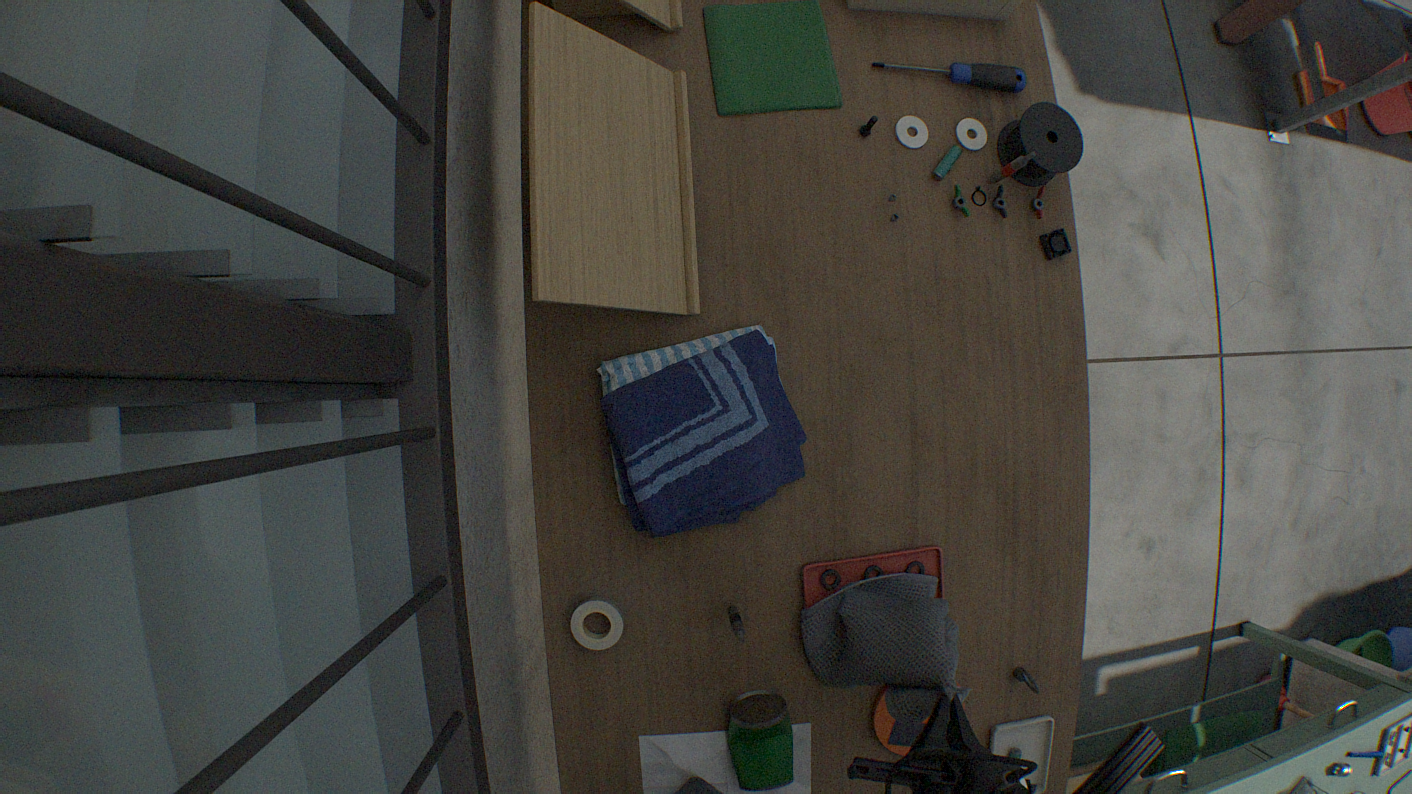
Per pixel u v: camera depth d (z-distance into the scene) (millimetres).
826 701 819
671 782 818
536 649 913
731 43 810
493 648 695
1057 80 1669
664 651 819
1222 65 1669
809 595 816
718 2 819
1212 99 1669
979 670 819
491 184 797
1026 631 819
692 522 781
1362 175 1669
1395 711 919
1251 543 1669
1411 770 914
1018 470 819
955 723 565
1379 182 1669
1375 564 1669
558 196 640
